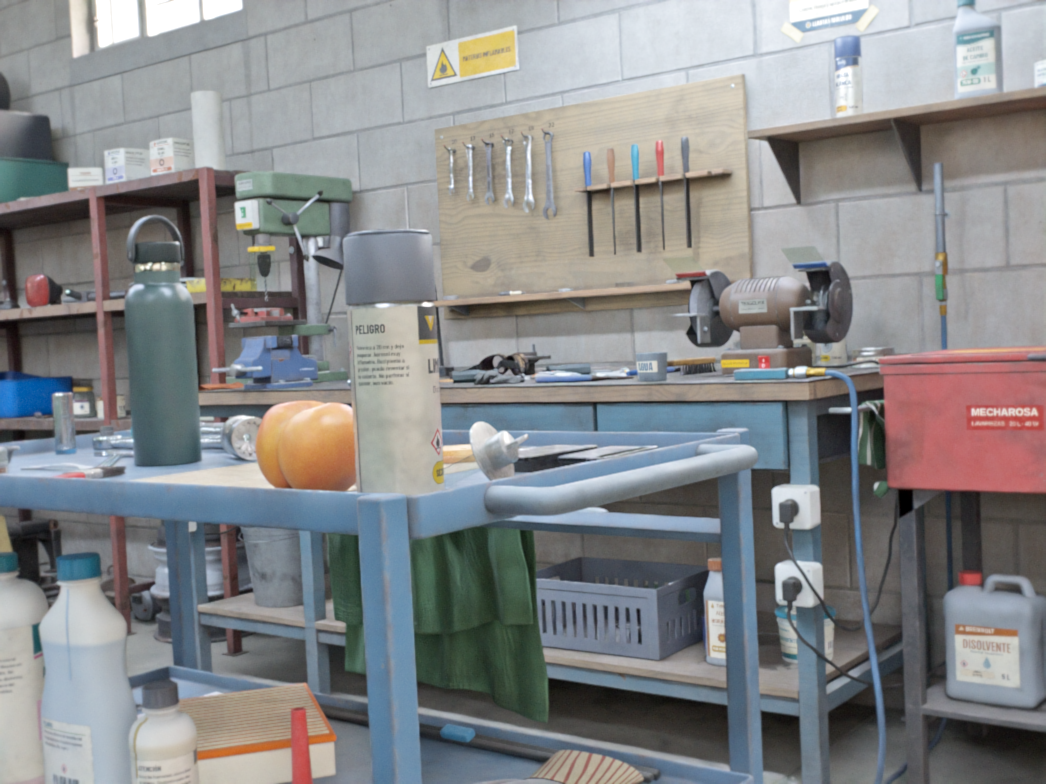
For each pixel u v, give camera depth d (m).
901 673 3.247
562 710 3.396
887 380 2.677
